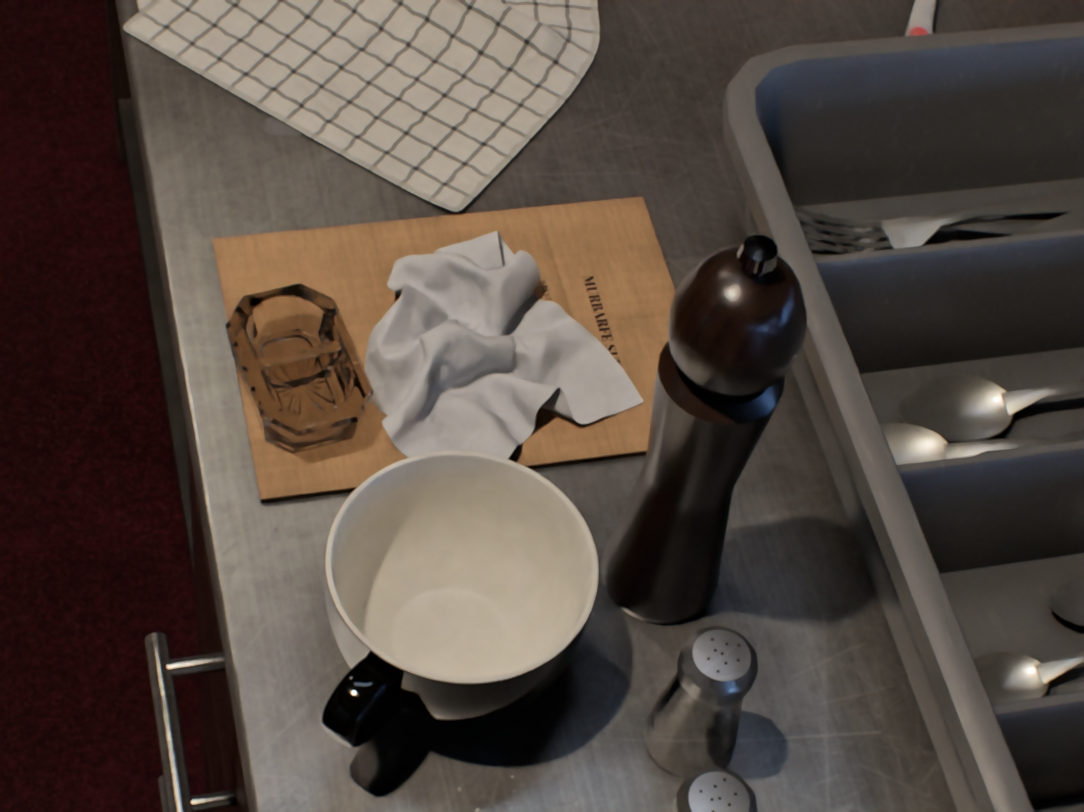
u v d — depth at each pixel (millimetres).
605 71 1151
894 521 869
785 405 1026
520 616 923
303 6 1146
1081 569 983
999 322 1030
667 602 928
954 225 1089
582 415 1001
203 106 1101
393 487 896
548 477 984
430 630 919
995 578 974
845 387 908
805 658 941
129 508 2011
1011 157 1115
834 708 927
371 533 906
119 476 2032
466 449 981
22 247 2187
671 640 939
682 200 1100
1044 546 975
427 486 907
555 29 1151
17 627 1921
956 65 1053
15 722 1864
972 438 1015
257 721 891
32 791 1827
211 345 1008
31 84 2327
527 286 1024
